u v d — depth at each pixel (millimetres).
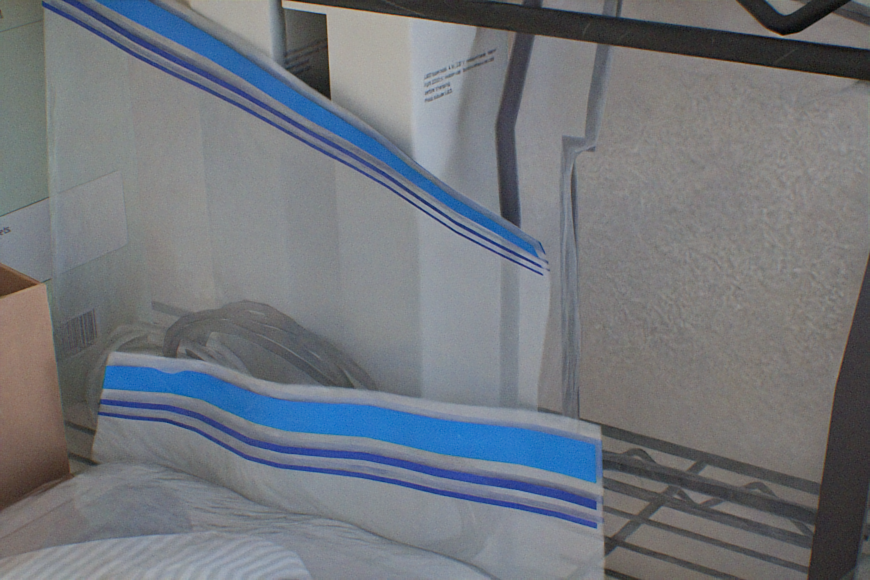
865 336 525
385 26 600
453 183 634
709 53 303
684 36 305
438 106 616
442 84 616
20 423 647
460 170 636
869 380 530
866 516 560
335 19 613
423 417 552
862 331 525
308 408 568
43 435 655
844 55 289
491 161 652
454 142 629
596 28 314
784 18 298
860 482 552
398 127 611
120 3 661
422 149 614
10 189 766
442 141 623
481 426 545
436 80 612
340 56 617
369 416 563
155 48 657
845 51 289
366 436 568
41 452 657
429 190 598
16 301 631
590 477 534
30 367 643
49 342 646
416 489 566
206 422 603
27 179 773
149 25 657
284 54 641
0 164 758
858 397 535
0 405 638
